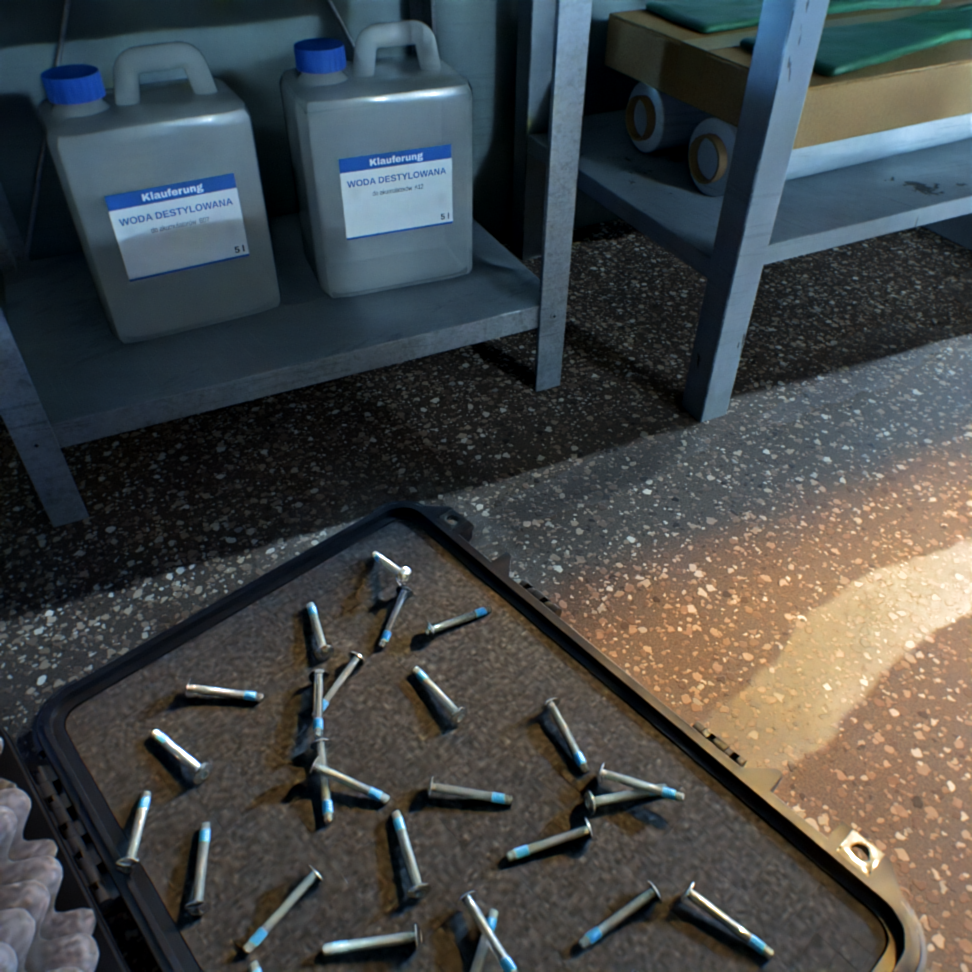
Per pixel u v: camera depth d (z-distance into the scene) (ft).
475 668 1.878
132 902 1.477
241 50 3.320
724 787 1.663
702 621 2.482
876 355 3.591
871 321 3.808
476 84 3.826
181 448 3.098
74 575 2.616
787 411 3.282
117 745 1.730
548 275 3.046
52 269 3.344
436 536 2.192
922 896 1.883
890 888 1.499
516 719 1.779
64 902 1.411
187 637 1.939
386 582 2.074
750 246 2.755
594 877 1.528
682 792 1.654
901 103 2.973
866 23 3.234
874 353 3.603
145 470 3.002
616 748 1.727
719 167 3.147
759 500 2.888
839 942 1.445
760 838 1.584
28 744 2.168
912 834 1.992
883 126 3.001
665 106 3.451
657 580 2.605
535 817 1.614
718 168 3.149
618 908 1.487
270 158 3.623
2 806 1.380
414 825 1.602
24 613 2.500
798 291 4.022
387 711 1.793
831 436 3.161
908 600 2.546
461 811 1.624
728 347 3.018
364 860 1.551
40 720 1.756
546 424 3.214
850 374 3.480
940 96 3.041
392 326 3.014
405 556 2.142
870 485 2.948
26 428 2.527
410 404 3.312
